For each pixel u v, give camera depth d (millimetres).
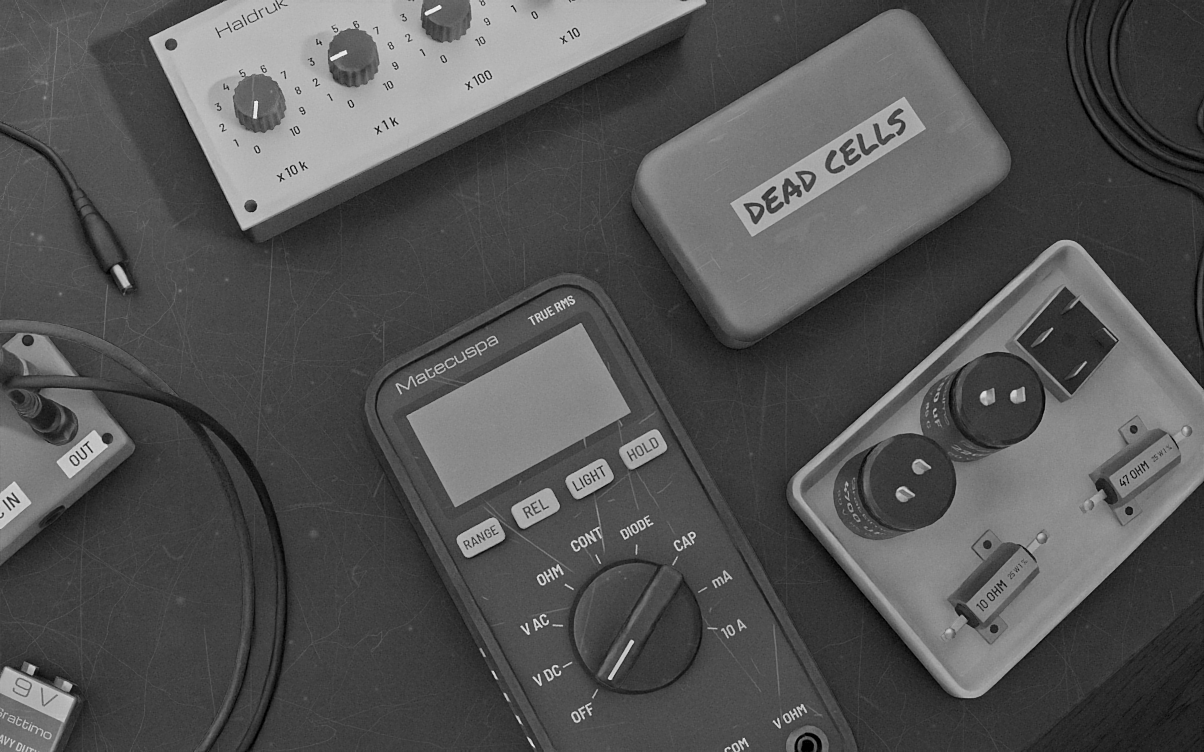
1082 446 578
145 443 582
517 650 527
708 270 563
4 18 621
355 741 557
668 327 593
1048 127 612
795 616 568
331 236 601
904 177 572
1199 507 577
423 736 557
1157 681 1330
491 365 550
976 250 600
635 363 548
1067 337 577
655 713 522
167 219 602
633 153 609
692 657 521
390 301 595
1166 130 612
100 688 560
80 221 597
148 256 598
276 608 564
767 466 581
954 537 570
